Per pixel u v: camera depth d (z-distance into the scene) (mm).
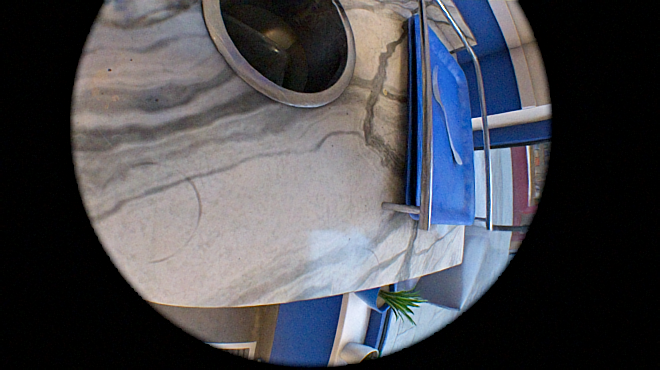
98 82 114
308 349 703
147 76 133
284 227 177
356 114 256
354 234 223
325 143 219
